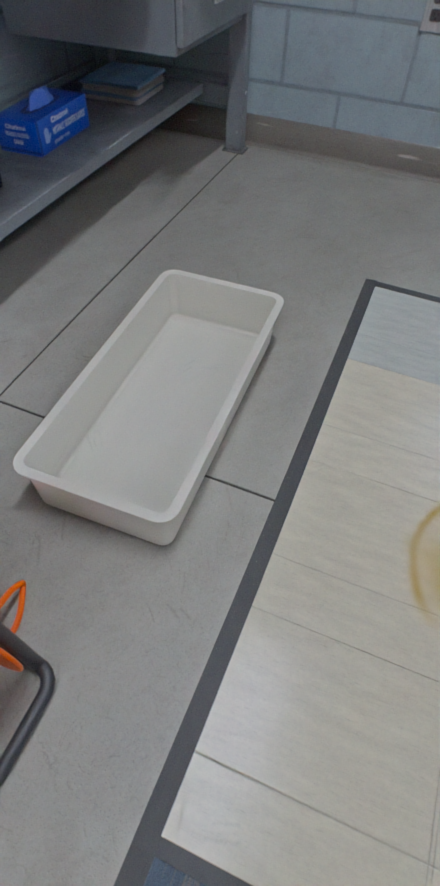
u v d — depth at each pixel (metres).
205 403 1.028
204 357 1.115
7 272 1.311
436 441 0.983
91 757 0.643
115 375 1.016
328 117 1.710
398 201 1.616
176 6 1.163
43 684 0.671
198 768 0.636
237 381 0.918
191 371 1.086
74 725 0.665
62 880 0.567
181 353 1.121
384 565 0.817
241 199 1.592
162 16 1.186
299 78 1.660
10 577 0.791
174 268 1.337
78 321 1.190
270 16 1.569
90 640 0.735
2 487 0.895
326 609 0.769
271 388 1.066
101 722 0.668
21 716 0.670
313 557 0.823
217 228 1.474
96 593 0.779
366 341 1.165
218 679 0.704
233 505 0.884
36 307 1.220
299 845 0.589
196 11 1.222
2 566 0.802
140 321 1.058
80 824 0.599
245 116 1.749
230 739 0.657
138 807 0.611
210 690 0.695
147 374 1.077
